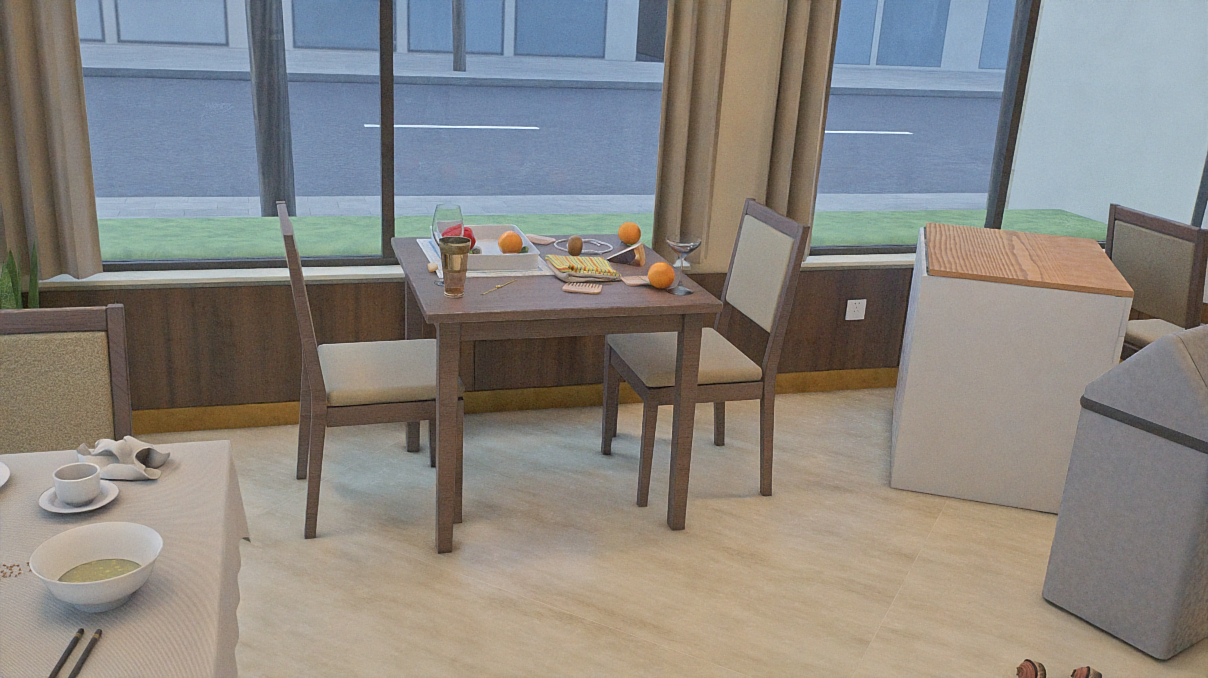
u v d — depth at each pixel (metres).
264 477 3.562
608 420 3.827
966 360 3.540
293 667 2.621
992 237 3.980
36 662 1.391
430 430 3.651
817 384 4.572
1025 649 2.859
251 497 3.427
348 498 3.455
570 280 3.216
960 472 3.658
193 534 1.716
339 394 3.089
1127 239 3.956
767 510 3.531
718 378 3.428
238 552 1.938
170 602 1.534
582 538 3.292
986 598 3.090
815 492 3.675
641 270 3.401
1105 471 2.869
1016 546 3.391
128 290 3.658
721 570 3.158
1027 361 3.490
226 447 2.023
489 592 2.981
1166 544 2.760
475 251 3.385
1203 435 2.643
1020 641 2.893
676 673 2.680
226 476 1.913
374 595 2.936
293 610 2.849
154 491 1.844
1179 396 2.678
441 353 2.960
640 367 3.429
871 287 4.494
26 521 1.726
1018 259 3.670
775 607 2.987
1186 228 3.693
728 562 3.203
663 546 3.272
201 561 1.641
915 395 3.620
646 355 3.519
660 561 3.188
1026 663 2.701
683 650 2.773
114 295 3.653
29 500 1.791
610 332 3.096
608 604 2.956
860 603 3.029
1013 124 4.550
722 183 4.162
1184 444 2.680
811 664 2.745
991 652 2.838
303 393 3.474
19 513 1.749
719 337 3.736
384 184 3.886
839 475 3.813
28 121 3.335
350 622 2.811
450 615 2.866
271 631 2.755
